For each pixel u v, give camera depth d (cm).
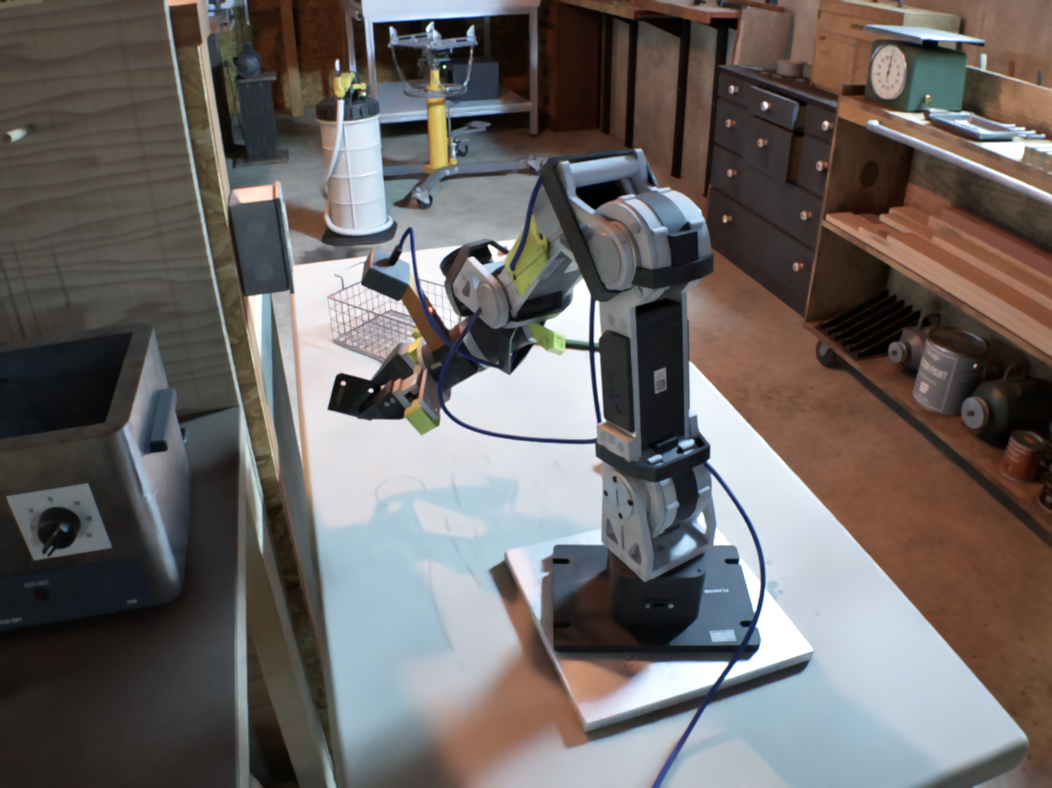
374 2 455.7
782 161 278.2
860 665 67.1
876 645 69.0
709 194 343.4
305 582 109.2
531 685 66.4
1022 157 163.0
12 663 54.9
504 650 69.7
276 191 81.0
